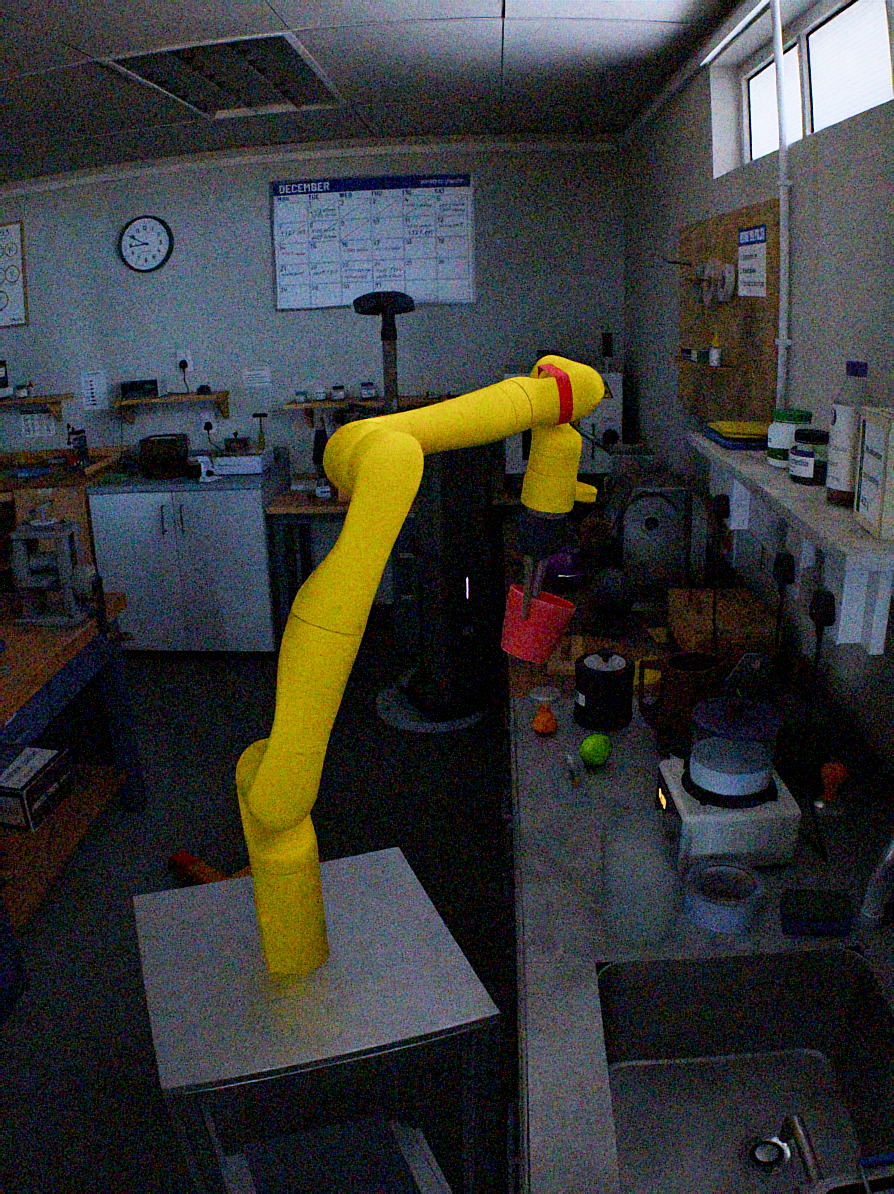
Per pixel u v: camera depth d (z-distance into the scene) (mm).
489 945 2452
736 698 1283
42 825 2700
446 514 3400
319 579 1055
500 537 4155
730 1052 1146
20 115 2855
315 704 1081
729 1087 1090
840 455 1273
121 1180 1634
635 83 3000
